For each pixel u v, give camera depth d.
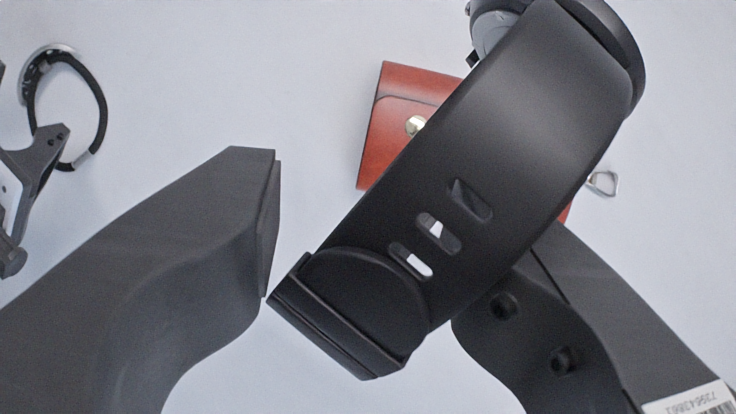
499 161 0.057
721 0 0.262
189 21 0.250
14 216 0.151
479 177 0.057
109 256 0.055
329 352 0.080
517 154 0.057
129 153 0.251
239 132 0.253
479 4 0.087
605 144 0.058
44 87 0.247
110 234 0.058
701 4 0.261
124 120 0.250
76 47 0.247
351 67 0.254
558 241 0.071
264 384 0.256
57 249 0.250
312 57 0.253
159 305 0.057
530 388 0.070
